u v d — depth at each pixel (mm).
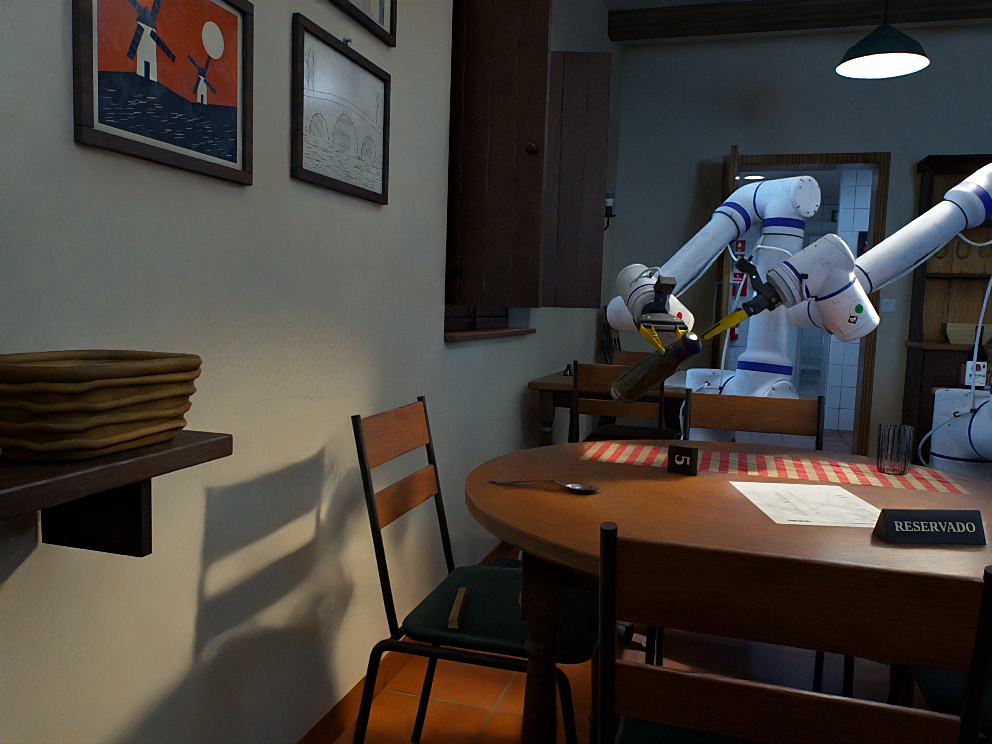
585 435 5168
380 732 1994
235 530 1512
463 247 2551
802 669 2423
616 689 853
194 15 1304
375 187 1985
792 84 5415
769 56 5442
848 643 758
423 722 1949
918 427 4903
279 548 1667
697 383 2477
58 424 855
